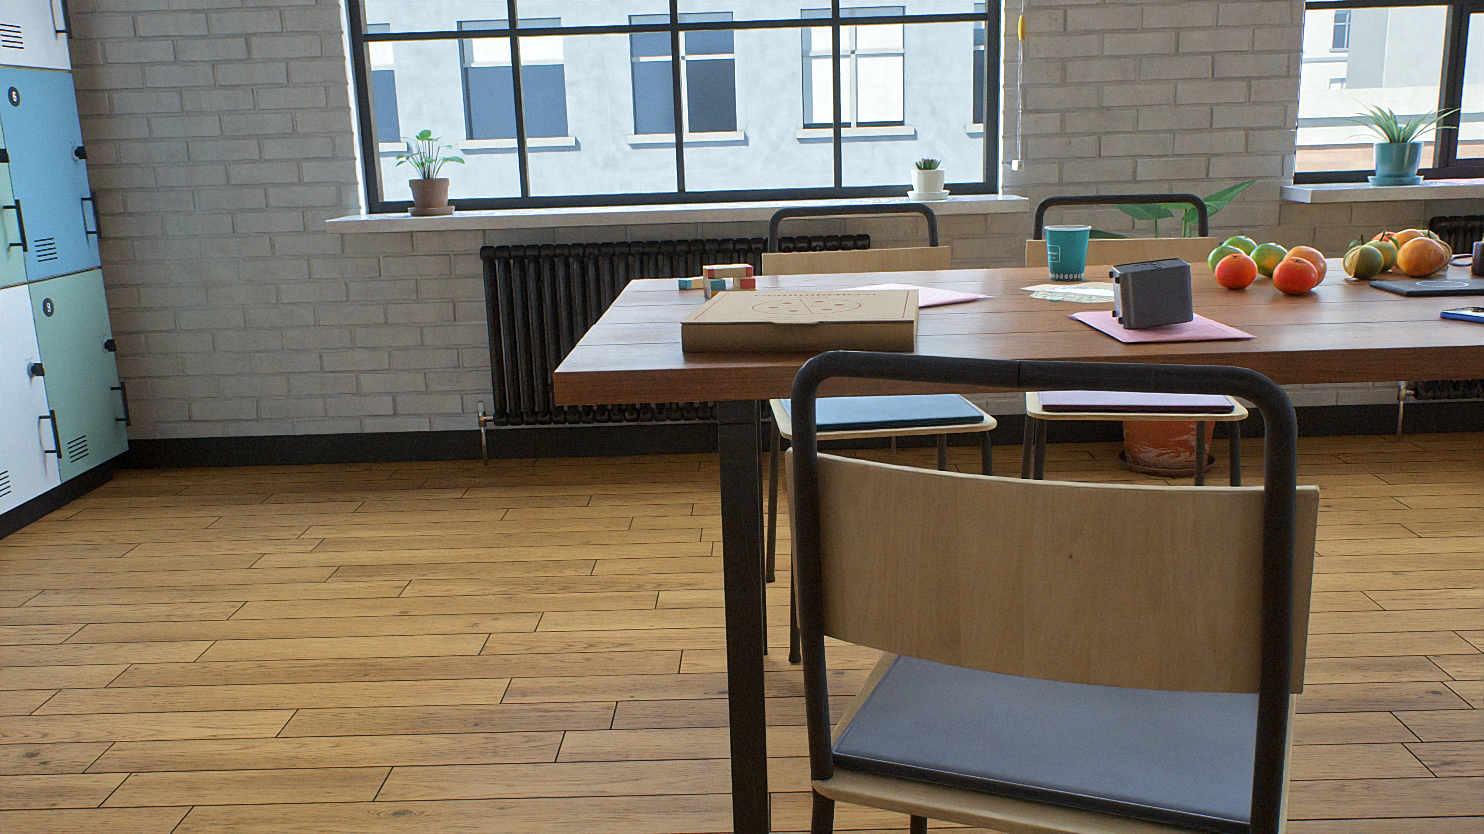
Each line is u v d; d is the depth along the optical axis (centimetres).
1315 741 207.8
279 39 378.1
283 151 385.8
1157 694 122.8
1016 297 201.8
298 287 395.5
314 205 389.5
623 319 191.9
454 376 401.7
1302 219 387.2
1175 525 91.7
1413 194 363.3
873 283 225.5
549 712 227.2
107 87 381.9
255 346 400.1
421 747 215.7
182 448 407.0
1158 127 381.2
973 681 127.1
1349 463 370.2
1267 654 92.0
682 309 200.6
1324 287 201.8
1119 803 104.0
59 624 277.3
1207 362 149.9
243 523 346.6
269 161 387.4
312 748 216.6
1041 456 250.9
